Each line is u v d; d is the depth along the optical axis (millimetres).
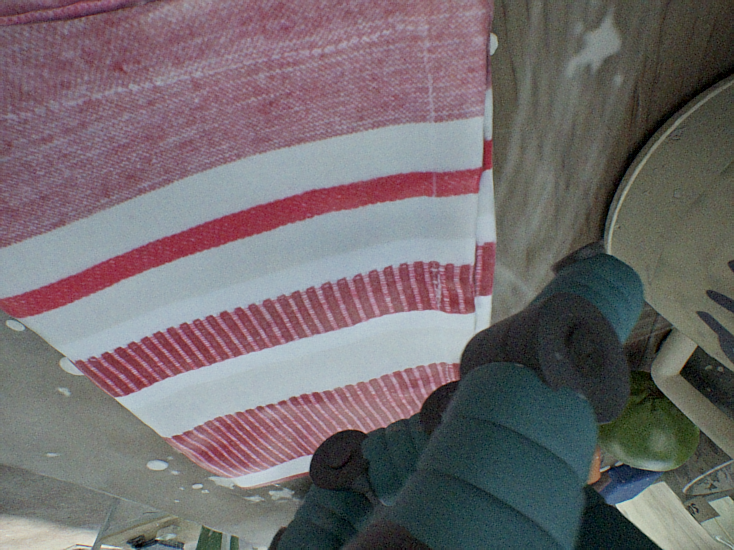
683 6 97
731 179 95
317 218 109
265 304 121
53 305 99
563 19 93
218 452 168
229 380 142
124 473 195
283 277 116
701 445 260
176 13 62
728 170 96
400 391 165
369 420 177
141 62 67
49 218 85
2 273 89
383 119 89
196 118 81
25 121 68
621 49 101
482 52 77
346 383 154
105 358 118
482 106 86
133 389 130
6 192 77
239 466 177
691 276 105
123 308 109
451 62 79
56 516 1899
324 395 157
